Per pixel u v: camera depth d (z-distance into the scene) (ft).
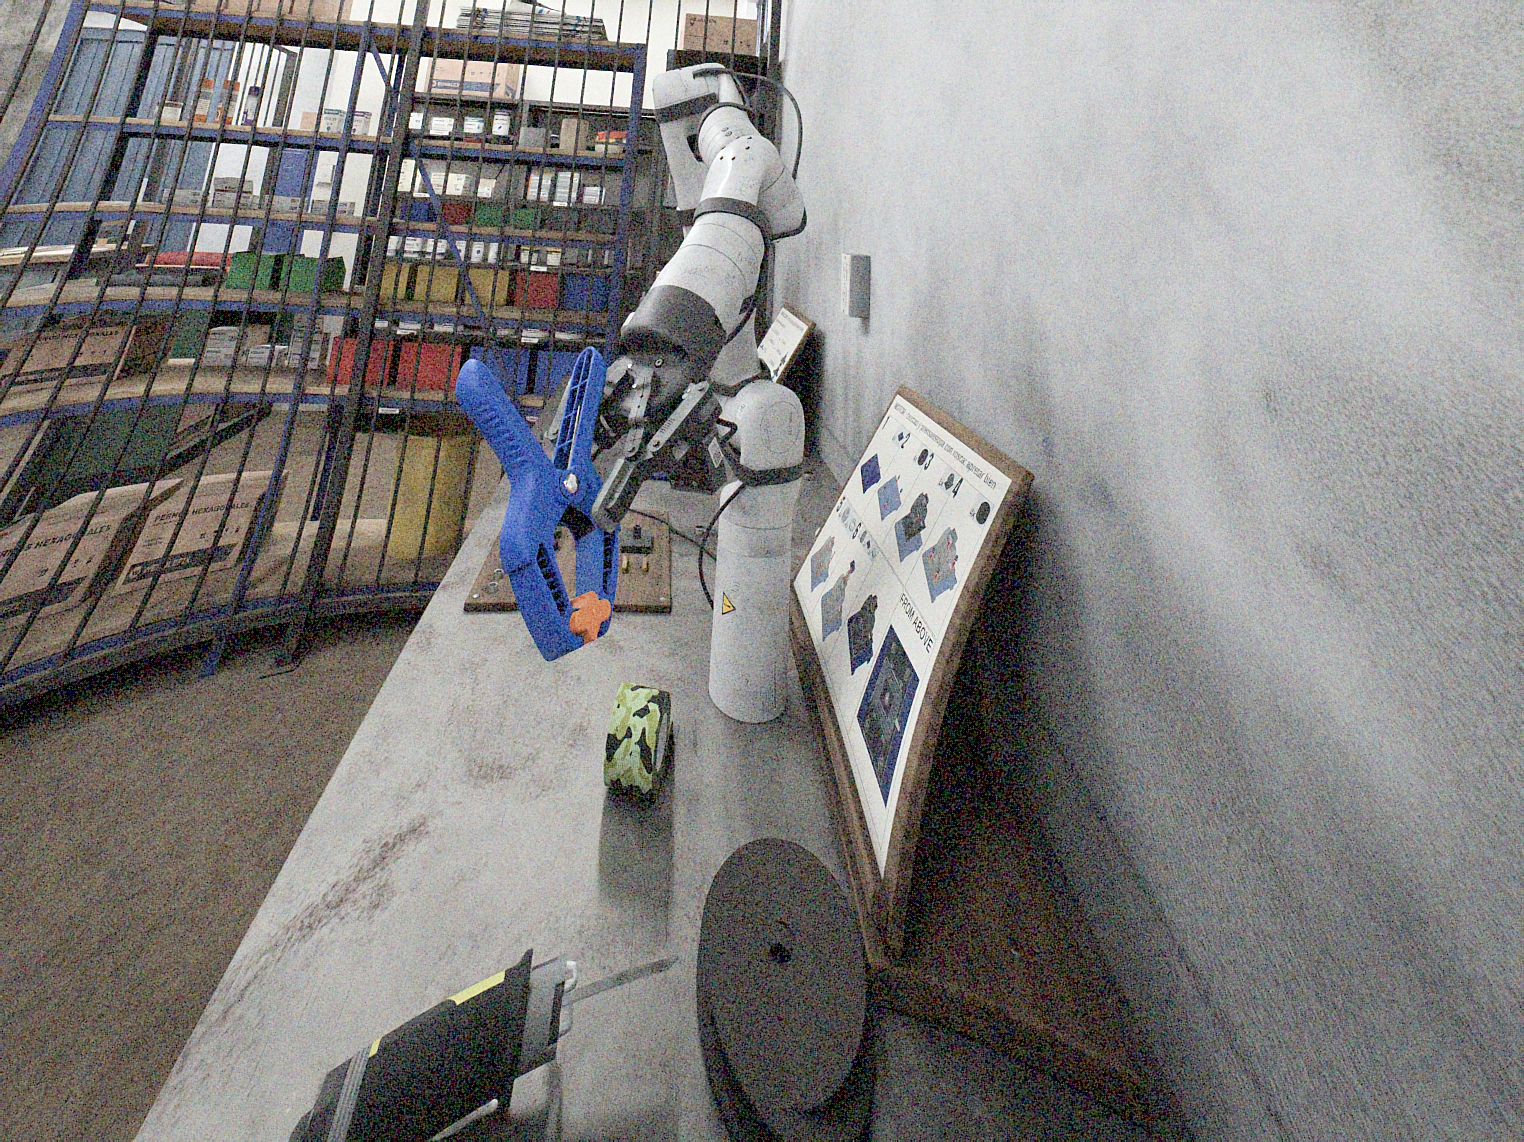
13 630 8.852
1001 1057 2.456
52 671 8.332
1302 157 1.823
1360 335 1.679
